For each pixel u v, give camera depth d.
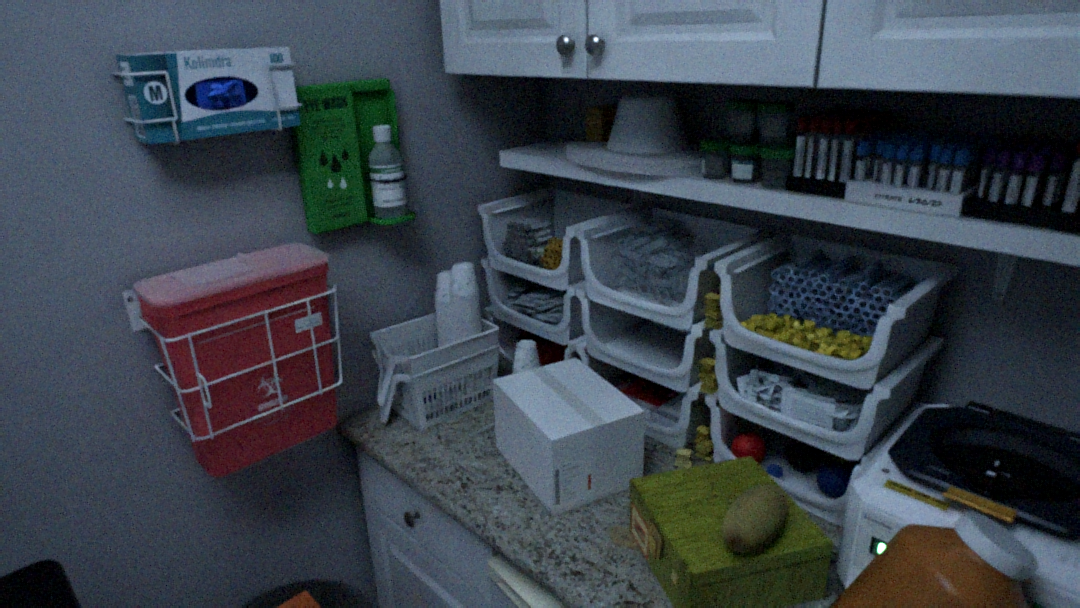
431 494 1.240
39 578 1.009
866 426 1.028
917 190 0.936
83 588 1.182
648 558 1.047
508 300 1.634
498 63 1.267
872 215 0.981
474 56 1.308
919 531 0.769
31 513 1.097
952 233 0.913
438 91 1.433
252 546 1.393
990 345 1.100
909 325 1.044
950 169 0.932
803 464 1.217
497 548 1.118
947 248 1.106
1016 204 0.872
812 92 1.190
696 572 0.897
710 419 1.357
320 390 1.253
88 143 1.027
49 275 1.034
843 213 1.010
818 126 1.026
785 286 1.205
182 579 1.305
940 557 0.729
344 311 1.407
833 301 1.146
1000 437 1.000
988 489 0.841
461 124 1.495
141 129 1.027
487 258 1.602
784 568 0.935
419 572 1.439
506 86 1.556
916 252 1.141
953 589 0.703
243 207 1.211
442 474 1.281
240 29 1.135
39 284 1.028
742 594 0.933
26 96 0.962
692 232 1.426
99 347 1.106
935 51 0.761
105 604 1.215
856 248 1.190
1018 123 0.992
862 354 1.053
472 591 1.279
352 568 1.592
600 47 1.066
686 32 0.982
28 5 0.939
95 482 1.153
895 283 1.089
